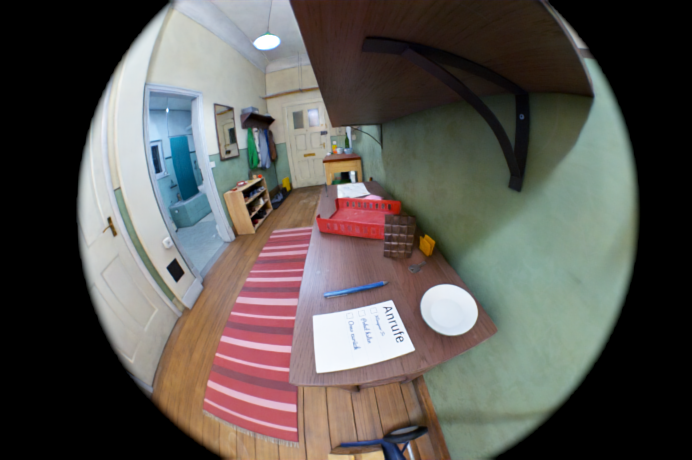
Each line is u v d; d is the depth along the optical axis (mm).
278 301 1075
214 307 908
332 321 239
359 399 470
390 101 313
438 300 255
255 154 2466
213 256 1542
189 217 2263
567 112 55
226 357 559
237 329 784
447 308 235
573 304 54
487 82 126
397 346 190
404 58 115
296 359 175
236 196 1803
